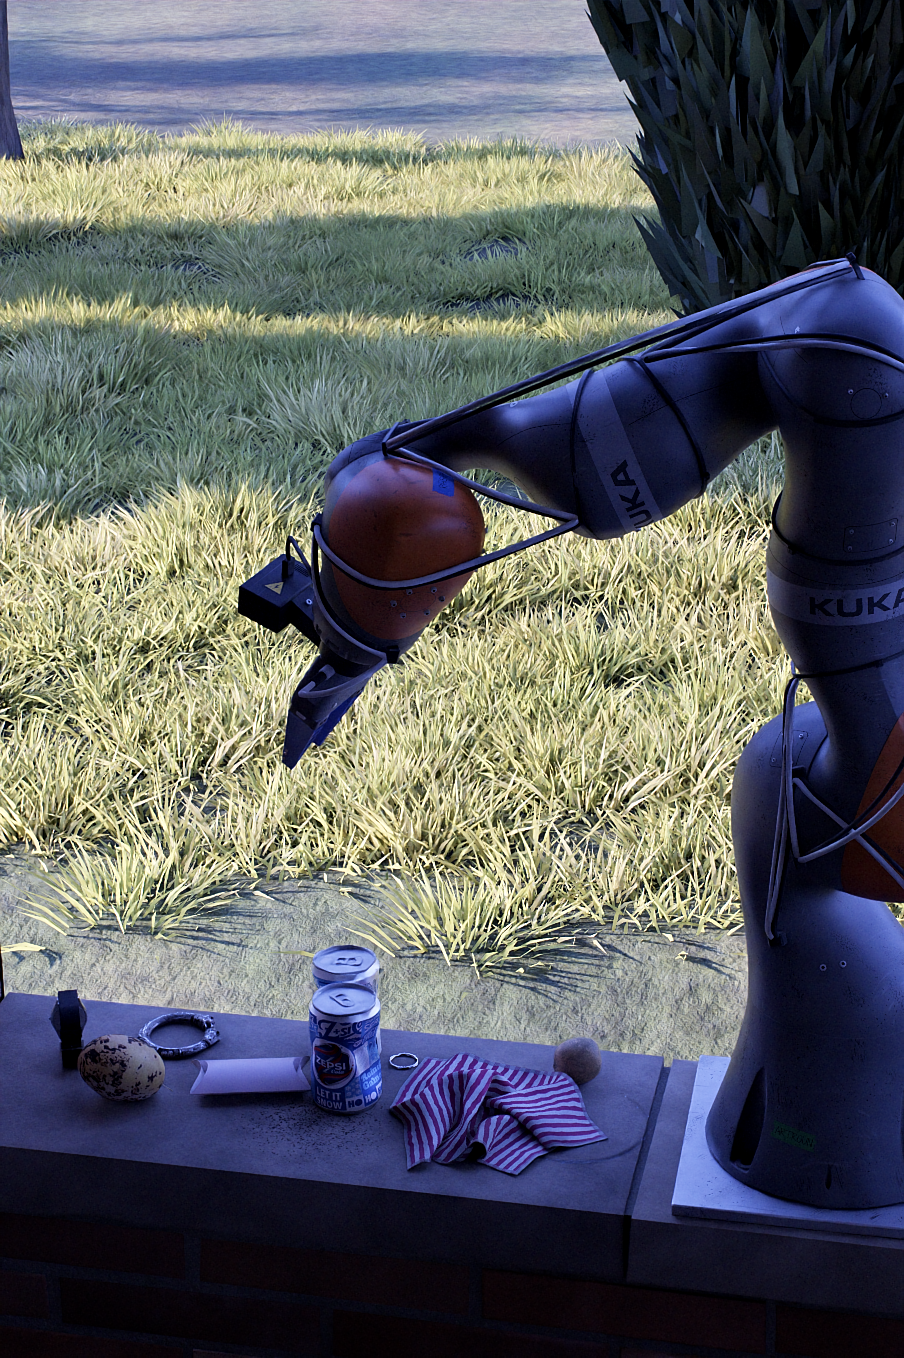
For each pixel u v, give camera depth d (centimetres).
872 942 226.4
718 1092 237.8
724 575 533.8
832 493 200.8
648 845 410.4
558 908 397.0
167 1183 237.4
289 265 854.7
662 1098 248.3
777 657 509.4
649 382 203.1
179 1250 242.5
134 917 395.6
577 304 799.1
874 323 196.3
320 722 224.3
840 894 227.6
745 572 540.3
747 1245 226.1
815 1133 225.9
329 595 212.0
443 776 442.7
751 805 223.0
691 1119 240.8
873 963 225.0
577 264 847.1
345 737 458.1
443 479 205.8
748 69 584.3
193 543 557.2
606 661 495.6
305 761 458.6
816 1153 226.0
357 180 1020.7
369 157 1046.0
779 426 203.0
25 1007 265.1
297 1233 236.2
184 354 726.5
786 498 205.7
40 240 903.0
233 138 1111.9
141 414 672.7
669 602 533.8
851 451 197.4
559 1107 242.0
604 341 762.6
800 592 209.7
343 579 208.4
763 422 208.7
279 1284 241.4
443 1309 238.4
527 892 400.9
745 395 206.9
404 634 212.8
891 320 197.0
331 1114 244.3
